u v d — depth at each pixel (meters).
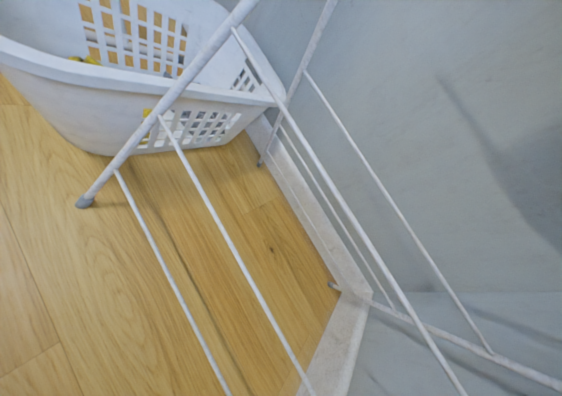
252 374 0.378
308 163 0.603
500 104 0.311
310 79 0.288
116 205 0.362
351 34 0.417
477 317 0.369
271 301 0.477
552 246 0.323
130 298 0.316
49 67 0.176
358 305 0.559
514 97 0.300
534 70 0.280
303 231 0.680
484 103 0.322
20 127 0.325
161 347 0.313
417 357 0.363
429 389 0.311
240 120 0.494
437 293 0.466
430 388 0.311
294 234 0.643
